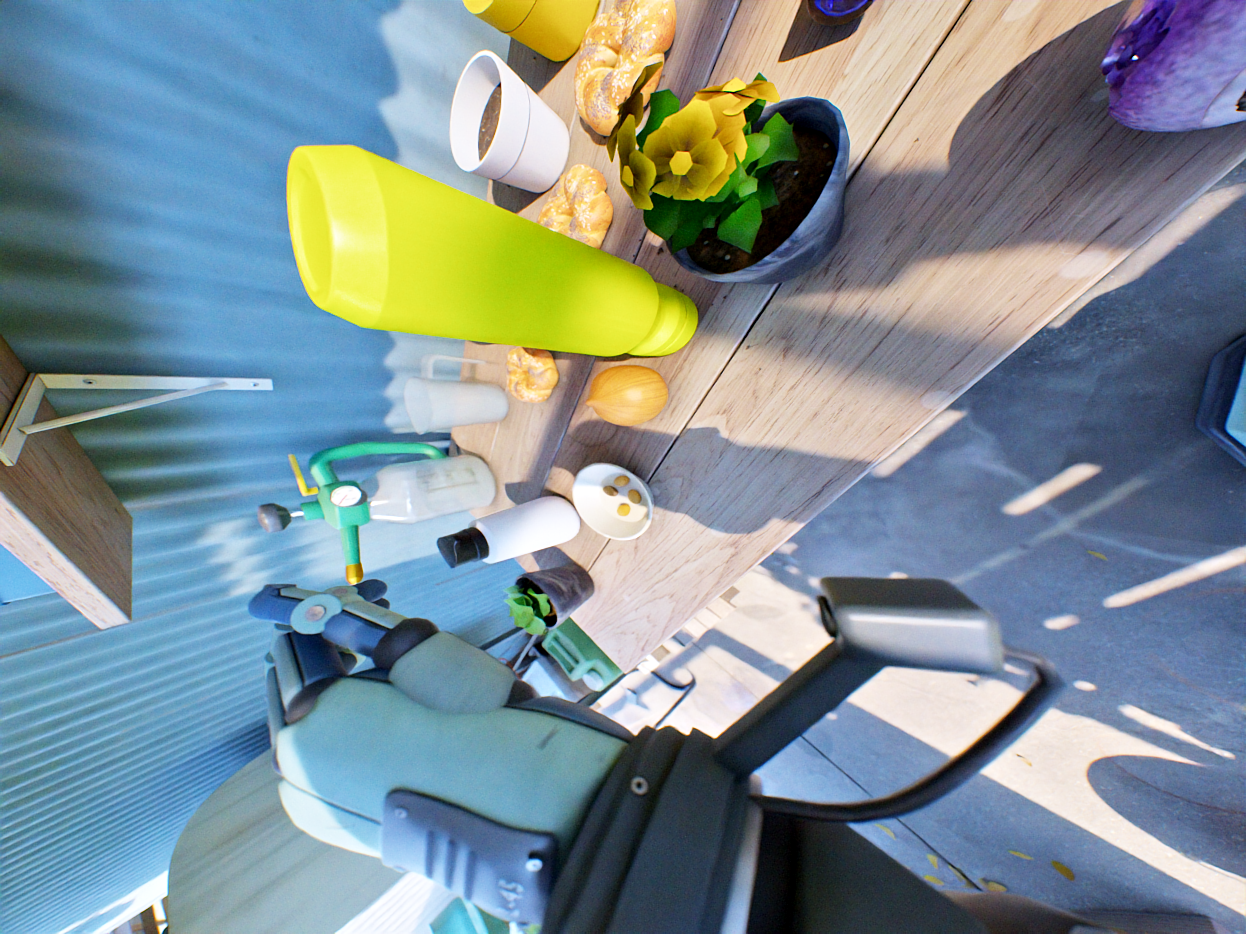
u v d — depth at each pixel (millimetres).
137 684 644
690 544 341
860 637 70
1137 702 679
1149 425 598
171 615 600
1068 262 160
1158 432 594
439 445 681
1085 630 702
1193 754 649
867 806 68
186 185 300
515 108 276
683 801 70
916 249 191
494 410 529
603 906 60
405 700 90
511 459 529
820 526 990
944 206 181
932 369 198
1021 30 154
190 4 248
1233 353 483
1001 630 786
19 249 282
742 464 287
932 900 61
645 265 303
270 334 413
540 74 329
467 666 98
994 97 163
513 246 142
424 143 370
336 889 760
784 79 211
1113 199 149
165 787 952
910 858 1041
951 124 173
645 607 407
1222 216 516
